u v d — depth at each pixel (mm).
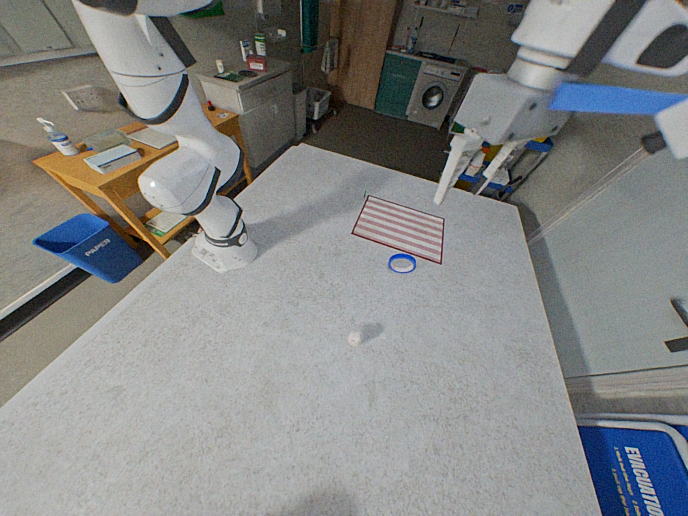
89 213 1473
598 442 714
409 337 657
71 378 511
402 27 3554
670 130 152
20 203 1186
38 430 454
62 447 443
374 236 893
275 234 847
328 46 2858
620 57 170
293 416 512
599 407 864
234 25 1972
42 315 1391
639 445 628
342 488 450
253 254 760
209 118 1665
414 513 440
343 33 3501
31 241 1272
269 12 2152
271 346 599
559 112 223
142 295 646
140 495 416
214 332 605
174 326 604
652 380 741
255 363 570
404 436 512
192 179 448
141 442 459
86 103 1261
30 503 398
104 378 517
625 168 1091
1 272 1210
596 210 1175
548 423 561
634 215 991
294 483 447
